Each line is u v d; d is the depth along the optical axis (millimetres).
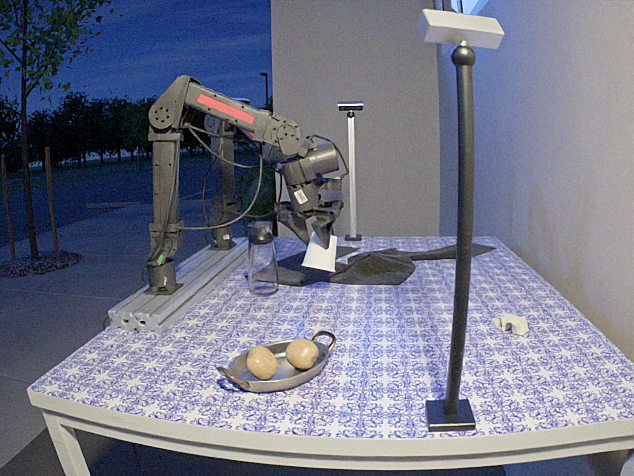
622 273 764
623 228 763
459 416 504
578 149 974
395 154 3509
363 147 3530
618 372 561
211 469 1559
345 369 669
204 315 901
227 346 756
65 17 3960
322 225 896
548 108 1156
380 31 3316
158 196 876
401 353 713
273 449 515
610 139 799
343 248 1443
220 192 1262
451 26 407
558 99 1072
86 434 1699
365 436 498
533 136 1310
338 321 859
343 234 3695
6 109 4528
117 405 553
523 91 1367
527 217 1408
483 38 422
